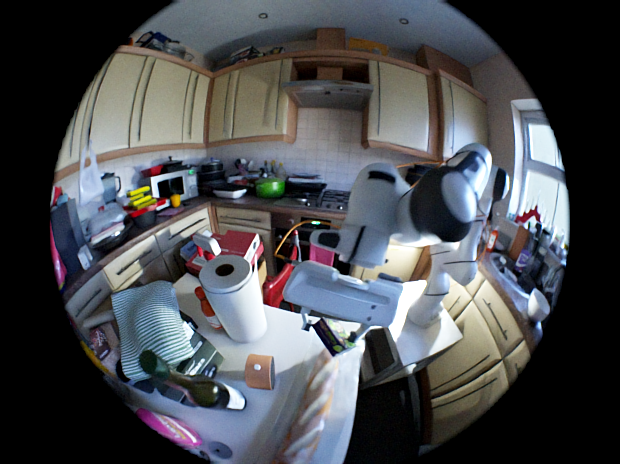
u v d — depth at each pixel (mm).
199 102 888
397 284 230
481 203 300
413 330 476
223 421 97
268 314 445
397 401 415
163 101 540
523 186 348
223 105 994
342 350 183
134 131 420
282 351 329
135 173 679
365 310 214
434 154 876
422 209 150
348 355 320
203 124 1046
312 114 1208
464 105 566
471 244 334
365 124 1021
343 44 720
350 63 761
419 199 154
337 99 944
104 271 241
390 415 325
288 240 997
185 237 851
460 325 430
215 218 1119
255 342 343
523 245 281
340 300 221
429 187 143
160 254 646
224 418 106
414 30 353
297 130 1288
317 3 312
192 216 901
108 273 262
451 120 669
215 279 267
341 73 863
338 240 221
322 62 796
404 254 952
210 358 217
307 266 226
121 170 531
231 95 951
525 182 318
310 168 1407
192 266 570
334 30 647
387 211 220
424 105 744
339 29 632
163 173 814
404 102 780
